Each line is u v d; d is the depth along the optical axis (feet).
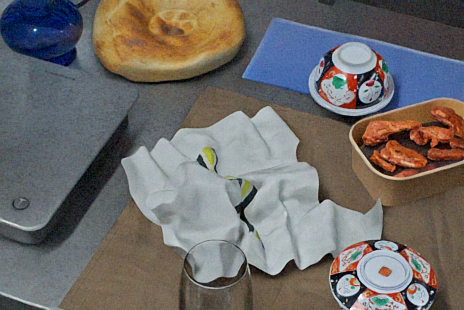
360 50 4.231
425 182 3.904
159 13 4.658
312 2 4.874
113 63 4.362
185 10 4.653
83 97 4.081
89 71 4.450
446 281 3.711
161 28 4.600
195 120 4.255
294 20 4.769
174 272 3.686
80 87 4.123
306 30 4.700
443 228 3.891
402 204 3.969
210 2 4.624
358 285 3.384
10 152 3.847
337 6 4.860
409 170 3.903
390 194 3.897
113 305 3.572
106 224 3.837
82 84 4.136
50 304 3.567
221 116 4.279
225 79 4.451
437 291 3.676
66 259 3.711
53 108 4.028
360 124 4.028
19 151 3.853
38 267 3.679
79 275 3.658
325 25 4.752
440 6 5.278
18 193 3.702
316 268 3.727
